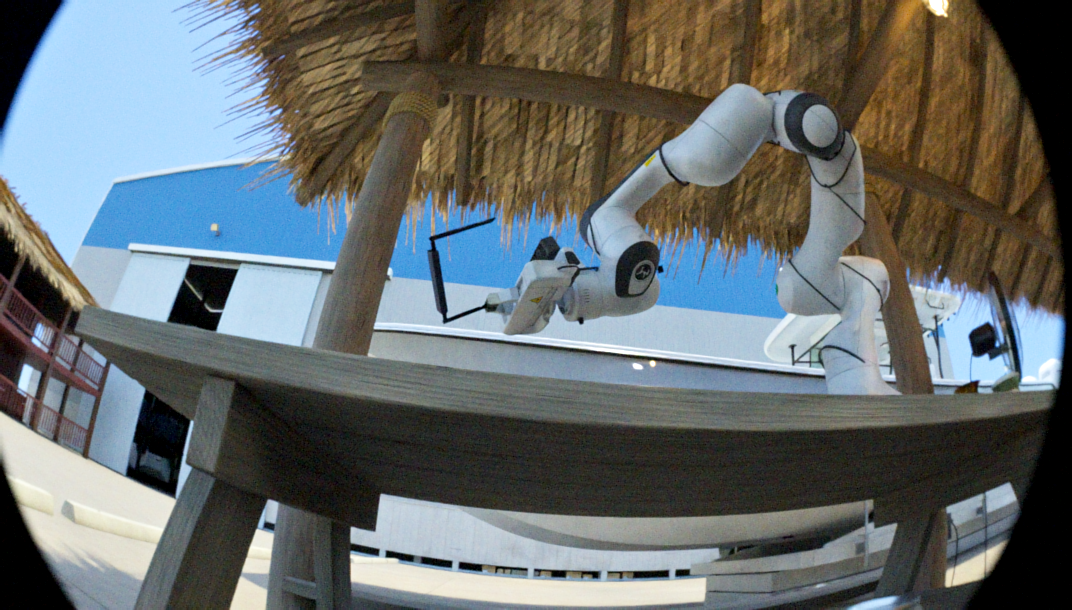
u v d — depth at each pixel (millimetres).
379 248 1551
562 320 19133
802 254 809
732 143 709
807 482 646
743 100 690
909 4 1339
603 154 2520
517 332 922
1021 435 526
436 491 827
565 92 2073
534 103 2510
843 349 713
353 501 780
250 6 1660
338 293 1436
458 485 729
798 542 5668
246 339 394
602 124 2462
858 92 1886
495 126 2565
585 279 858
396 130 1801
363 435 507
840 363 714
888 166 2096
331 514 661
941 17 1938
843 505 3548
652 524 3668
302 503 547
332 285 1467
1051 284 2742
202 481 393
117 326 384
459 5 2229
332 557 762
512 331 914
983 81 1990
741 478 582
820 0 2085
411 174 1775
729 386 3670
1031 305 2804
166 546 322
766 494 729
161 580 291
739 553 5620
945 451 541
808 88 2351
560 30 2335
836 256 752
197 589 330
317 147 2540
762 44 2265
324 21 1940
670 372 3712
